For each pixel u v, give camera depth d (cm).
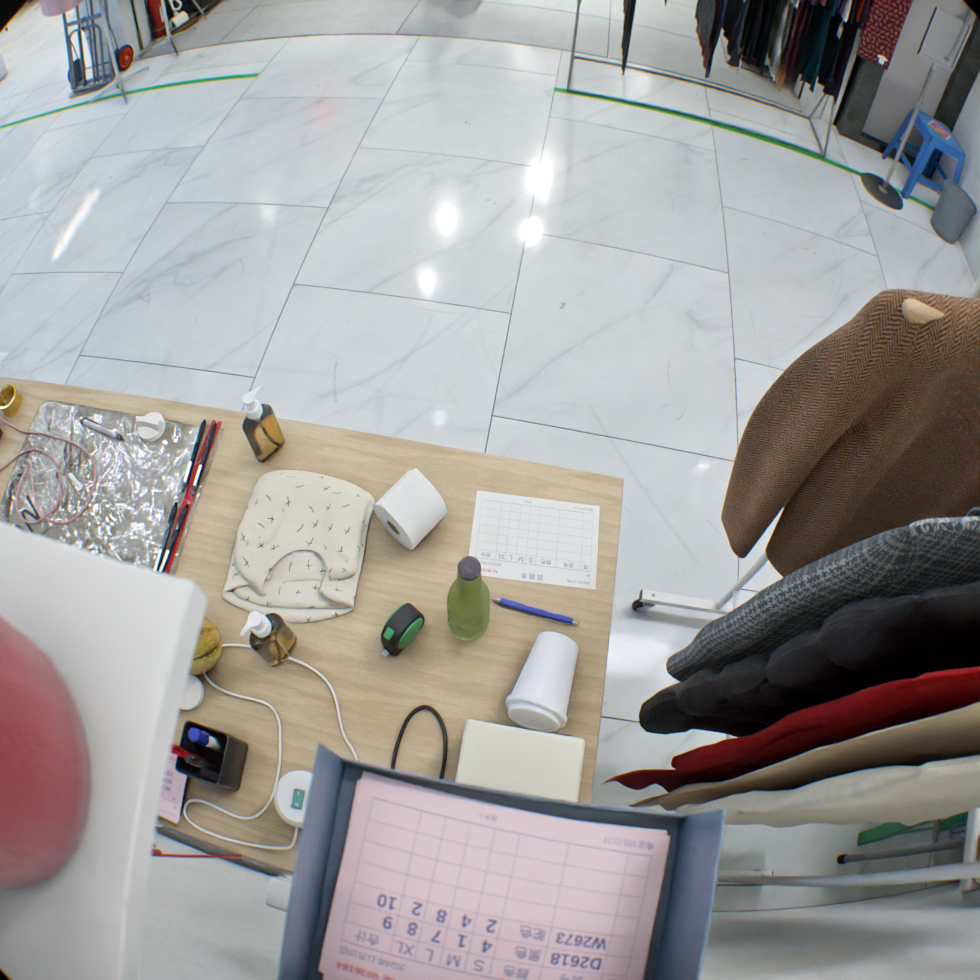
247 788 90.8
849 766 62.8
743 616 78.9
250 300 227.0
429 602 105.2
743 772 100.7
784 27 231.5
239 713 95.7
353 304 227.1
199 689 95.6
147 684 23.2
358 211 248.4
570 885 39.0
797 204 268.1
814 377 74.5
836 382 70.9
